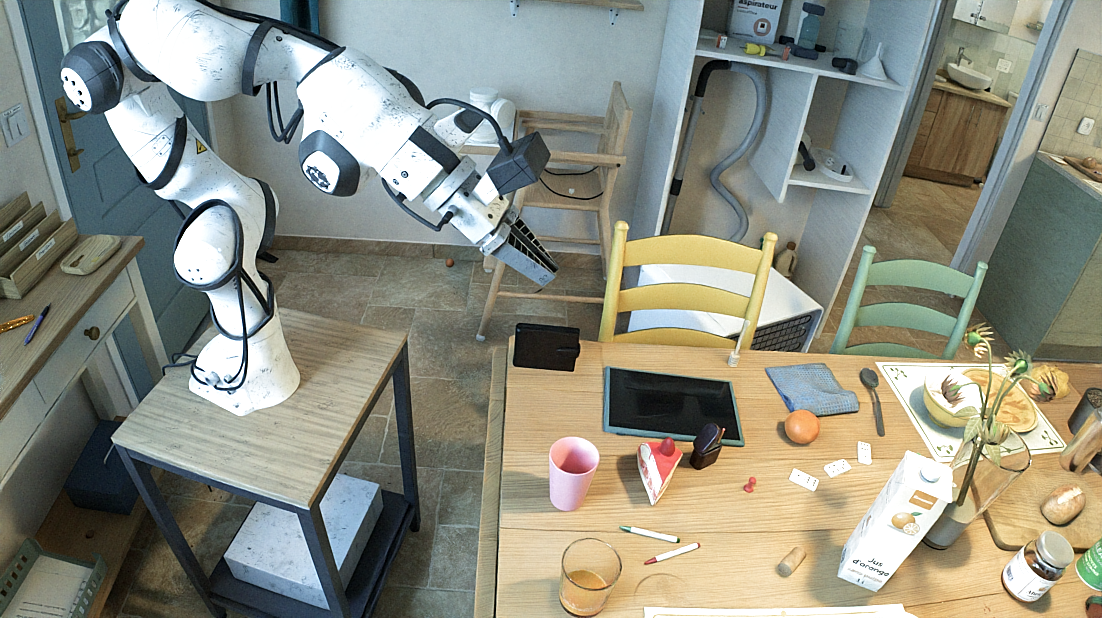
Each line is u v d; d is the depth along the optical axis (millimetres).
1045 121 2422
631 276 2709
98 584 1200
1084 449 979
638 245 1365
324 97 594
